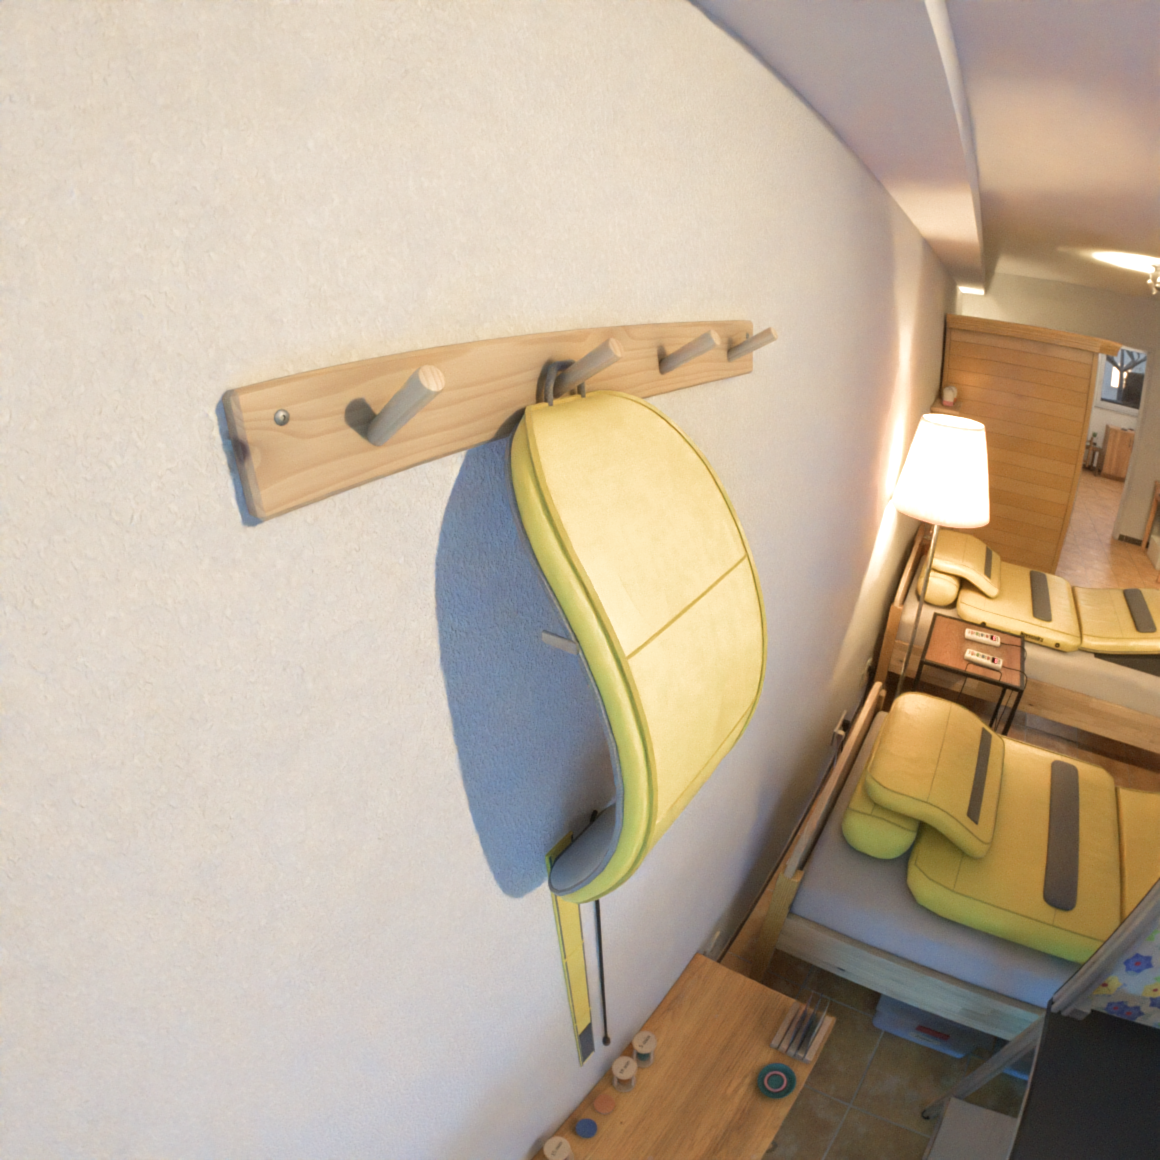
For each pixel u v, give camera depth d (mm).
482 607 413
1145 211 1260
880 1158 1030
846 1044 1378
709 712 402
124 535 213
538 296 374
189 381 218
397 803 391
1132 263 2222
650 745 342
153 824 247
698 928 1275
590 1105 1009
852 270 996
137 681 231
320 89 209
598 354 348
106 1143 216
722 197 533
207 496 241
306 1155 378
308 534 291
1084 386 2544
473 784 454
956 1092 983
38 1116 179
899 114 654
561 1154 832
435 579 371
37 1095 181
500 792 486
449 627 392
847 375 1090
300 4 177
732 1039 1121
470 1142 647
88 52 120
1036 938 988
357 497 309
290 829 321
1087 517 5124
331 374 258
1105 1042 645
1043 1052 684
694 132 463
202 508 240
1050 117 848
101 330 179
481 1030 574
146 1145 242
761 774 1283
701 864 1091
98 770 220
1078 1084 599
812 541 1114
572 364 378
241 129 190
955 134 683
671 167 450
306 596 299
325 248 248
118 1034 231
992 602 2322
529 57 294
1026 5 452
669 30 388
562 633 500
